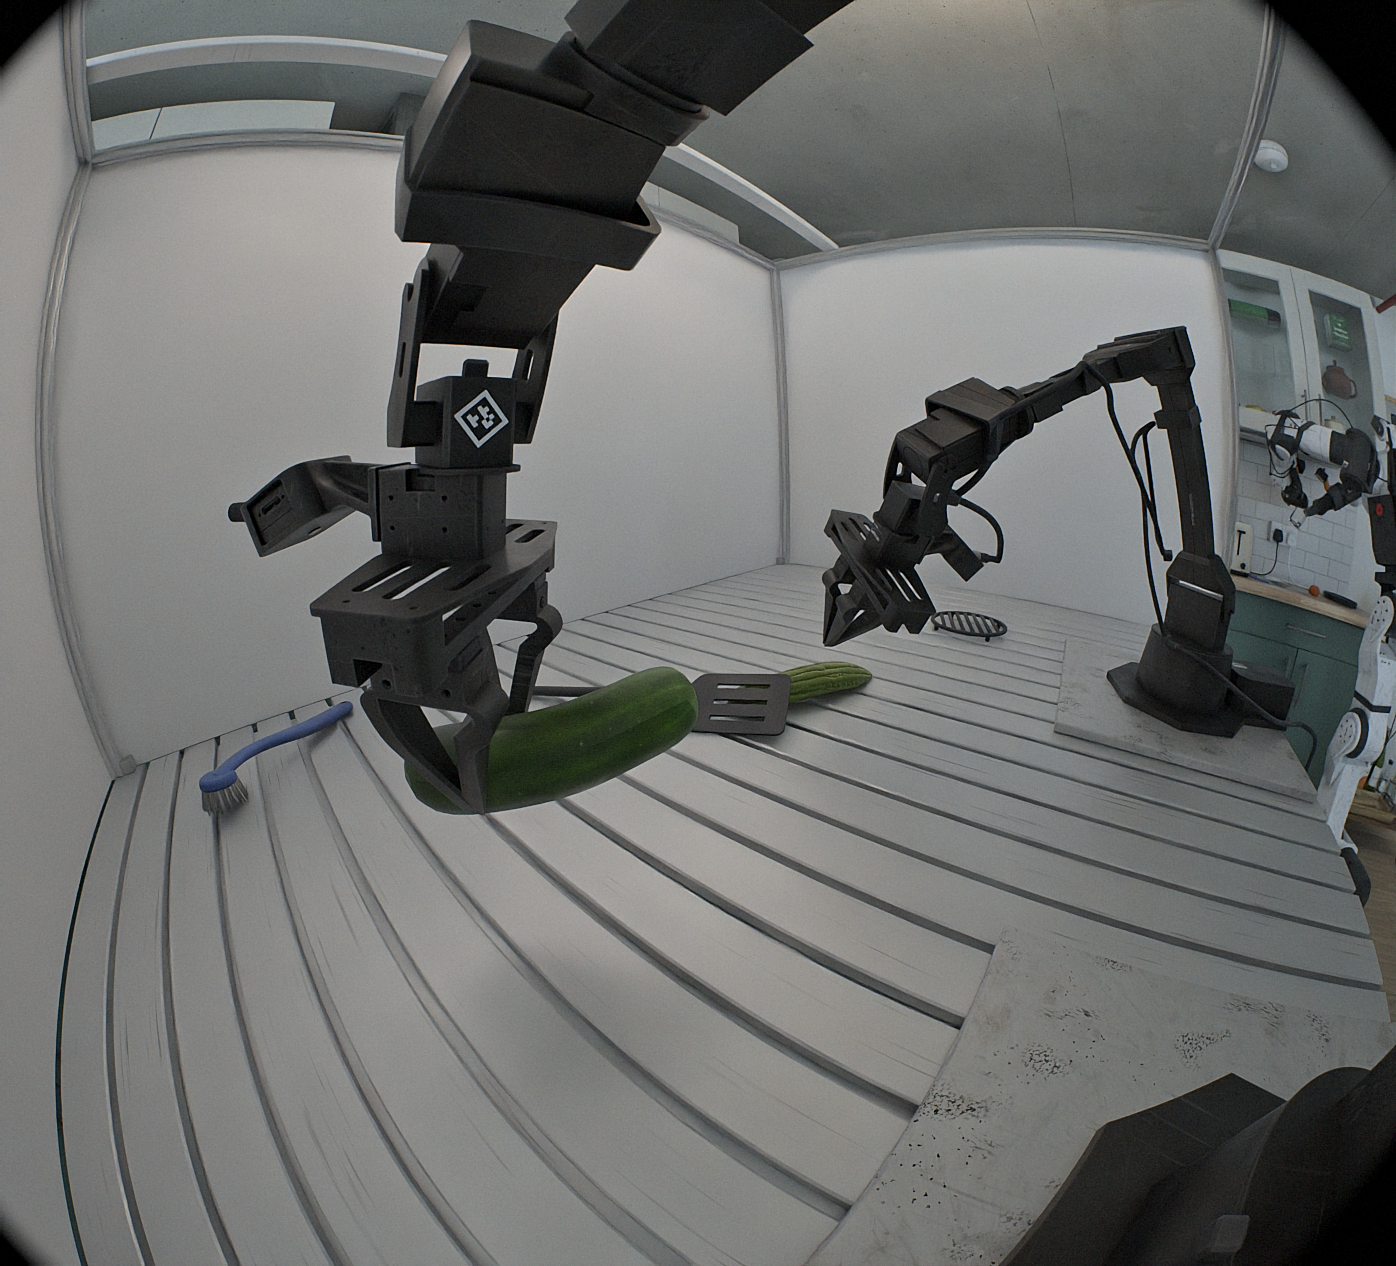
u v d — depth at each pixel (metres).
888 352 0.970
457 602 0.141
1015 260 0.684
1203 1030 0.102
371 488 0.170
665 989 0.226
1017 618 0.800
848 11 0.445
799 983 0.222
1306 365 0.533
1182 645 0.376
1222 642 0.350
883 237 1.729
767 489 1.233
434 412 0.162
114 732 0.370
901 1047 0.175
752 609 0.916
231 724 0.497
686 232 0.852
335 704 0.577
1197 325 0.459
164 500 0.384
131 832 0.296
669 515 1.004
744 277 1.009
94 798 0.295
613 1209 0.120
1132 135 0.469
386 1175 0.112
